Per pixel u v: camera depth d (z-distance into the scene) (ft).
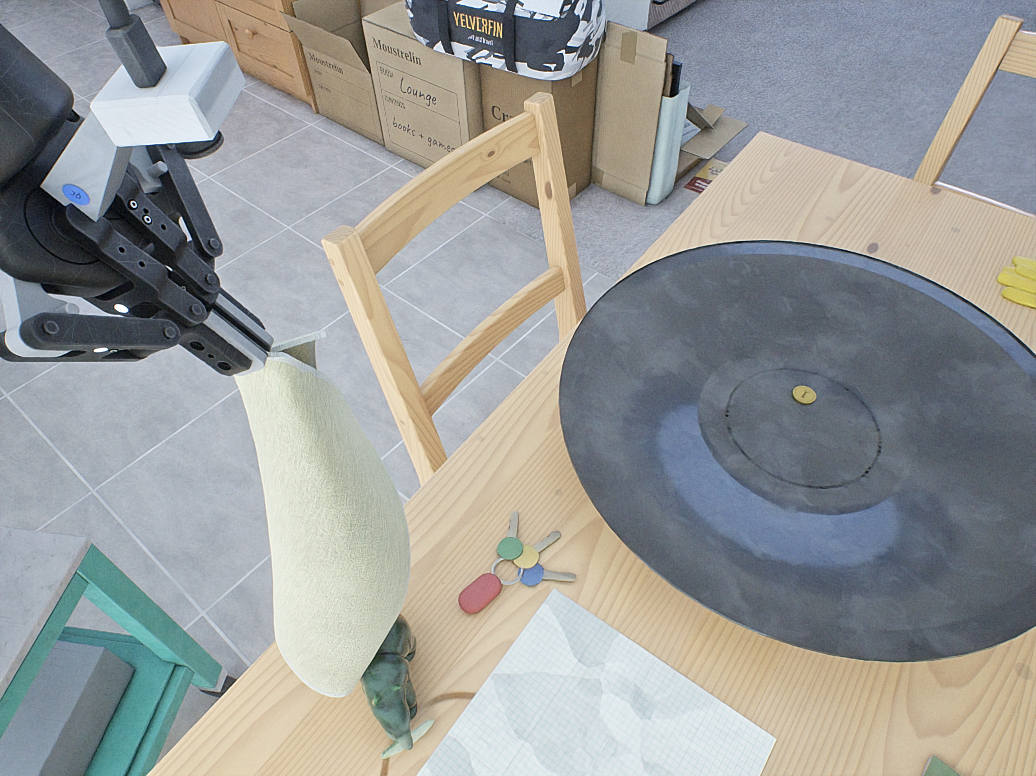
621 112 6.719
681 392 2.345
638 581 2.046
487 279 6.564
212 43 0.765
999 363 2.291
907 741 1.758
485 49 6.094
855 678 1.859
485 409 5.555
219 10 8.520
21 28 10.408
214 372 5.865
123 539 4.865
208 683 3.854
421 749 1.766
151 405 5.644
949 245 3.011
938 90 8.710
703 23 10.088
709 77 9.036
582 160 7.144
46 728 3.097
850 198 3.243
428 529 2.169
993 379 2.266
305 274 6.658
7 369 5.930
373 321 2.527
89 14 10.695
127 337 0.895
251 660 4.309
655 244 3.051
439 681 1.873
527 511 2.204
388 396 2.829
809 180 3.343
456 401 5.613
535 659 1.903
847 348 2.462
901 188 3.288
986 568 1.844
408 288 6.503
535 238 6.947
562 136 6.647
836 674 1.866
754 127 8.224
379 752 1.764
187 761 1.758
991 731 1.769
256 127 8.433
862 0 10.506
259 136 8.298
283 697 1.854
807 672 1.871
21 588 2.654
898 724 1.783
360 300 2.451
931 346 2.392
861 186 3.303
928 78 8.913
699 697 1.832
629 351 2.386
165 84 0.719
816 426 2.269
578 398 2.211
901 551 1.925
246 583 4.637
